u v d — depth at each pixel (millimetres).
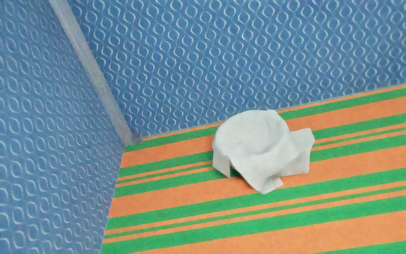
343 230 799
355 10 964
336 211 838
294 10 966
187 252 858
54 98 859
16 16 780
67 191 834
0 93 684
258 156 893
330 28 995
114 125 1160
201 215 927
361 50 1033
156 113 1168
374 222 794
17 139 704
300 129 1066
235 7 962
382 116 1021
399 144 934
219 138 984
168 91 1118
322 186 898
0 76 693
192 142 1145
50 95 845
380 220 794
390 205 814
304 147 1007
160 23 989
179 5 960
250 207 907
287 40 1016
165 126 1199
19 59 760
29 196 705
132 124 1195
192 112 1165
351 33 1003
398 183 850
